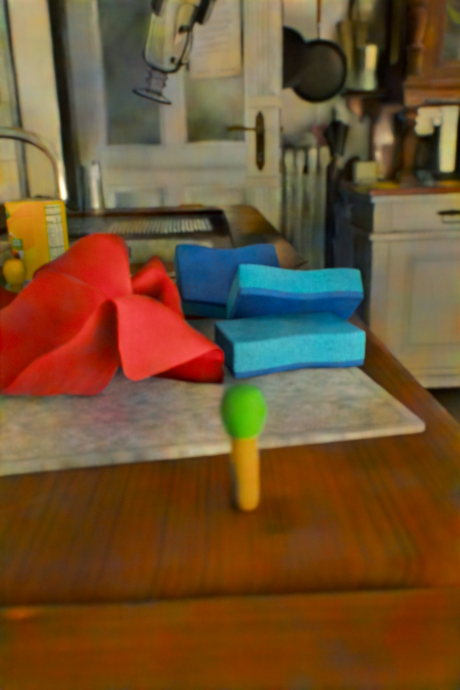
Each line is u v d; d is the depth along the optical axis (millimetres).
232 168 2555
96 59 2632
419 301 2713
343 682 202
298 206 2949
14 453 353
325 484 320
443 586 252
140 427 382
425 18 2565
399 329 2734
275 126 2452
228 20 2425
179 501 307
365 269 2777
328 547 269
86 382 412
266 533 280
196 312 605
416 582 253
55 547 274
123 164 2724
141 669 209
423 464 337
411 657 211
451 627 224
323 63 2854
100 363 400
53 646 220
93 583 253
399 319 2722
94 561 264
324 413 395
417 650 214
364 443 363
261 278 501
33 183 1910
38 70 1824
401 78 2674
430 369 2789
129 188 2744
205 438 365
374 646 216
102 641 221
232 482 297
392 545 270
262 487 318
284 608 235
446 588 252
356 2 2878
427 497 306
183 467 340
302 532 280
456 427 383
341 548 269
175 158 2633
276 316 518
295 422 383
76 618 232
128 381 459
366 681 202
